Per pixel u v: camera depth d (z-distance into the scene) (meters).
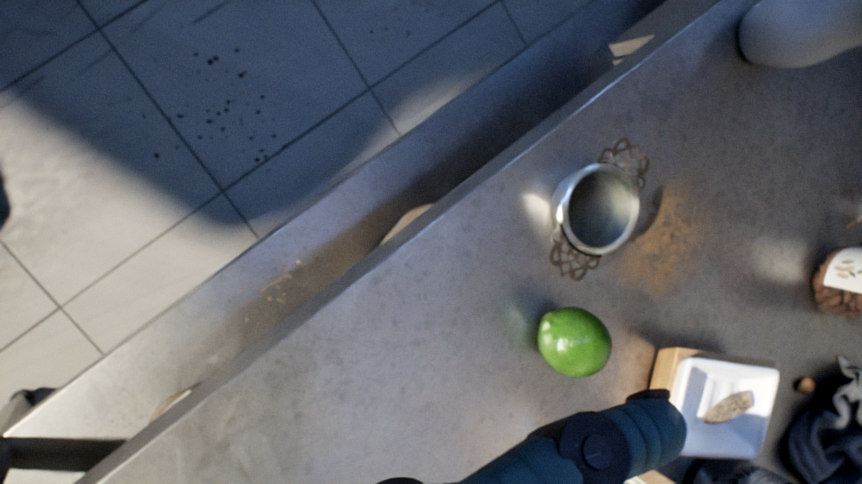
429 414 0.542
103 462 0.478
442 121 1.133
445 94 1.363
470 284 0.541
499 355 0.560
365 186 1.097
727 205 0.634
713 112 0.612
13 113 1.079
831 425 0.693
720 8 0.600
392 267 0.513
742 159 0.633
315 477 0.512
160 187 1.182
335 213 1.084
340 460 0.518
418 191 1.133
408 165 1.120
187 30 1.164
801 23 0.547
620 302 0.600
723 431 0.637
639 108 0.581
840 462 0.717
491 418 0.565
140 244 1.181
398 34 1.309
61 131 1.110
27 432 0.952
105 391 0.986
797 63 0.574
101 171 1.142
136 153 1.159
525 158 0.545
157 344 1.006
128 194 1.163
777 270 0.671
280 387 0.493
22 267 1.115
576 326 0.530
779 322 0.682
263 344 0.500
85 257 1.150
